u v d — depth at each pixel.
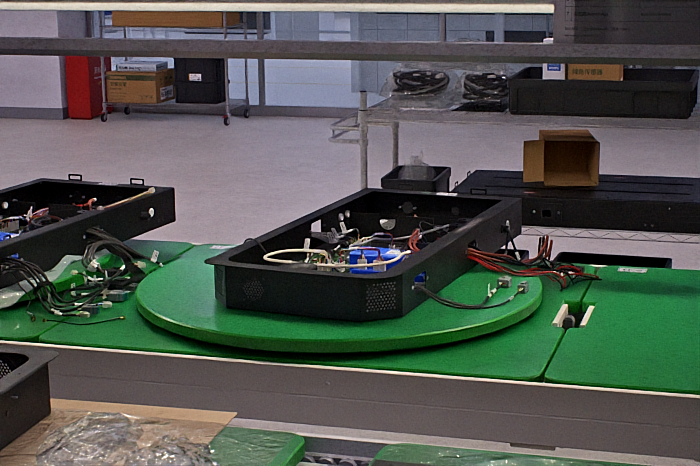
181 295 3.278
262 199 8.728
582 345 3.000
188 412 2.619
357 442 2.495
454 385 2.823
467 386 2.816
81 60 12.166
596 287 3.460
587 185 4.907
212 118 12.250
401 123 11.802
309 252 3.537
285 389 2.930
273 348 2.943
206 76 11.904
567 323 3.229
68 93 12.267
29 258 3.442
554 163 5.168
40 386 2.572
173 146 10.788
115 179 9.464
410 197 3.956
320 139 11.023
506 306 3.149
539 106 4.721
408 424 2.869
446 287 3.315
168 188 4.027
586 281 3.517
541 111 4.723
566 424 2.774
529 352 2.958
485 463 2.365
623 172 9.457
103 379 3.048
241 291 3.138
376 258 3.385
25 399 2.518
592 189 4.849
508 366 2.868
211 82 11.903
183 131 11.533
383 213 3.999
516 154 10.217
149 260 3.690
